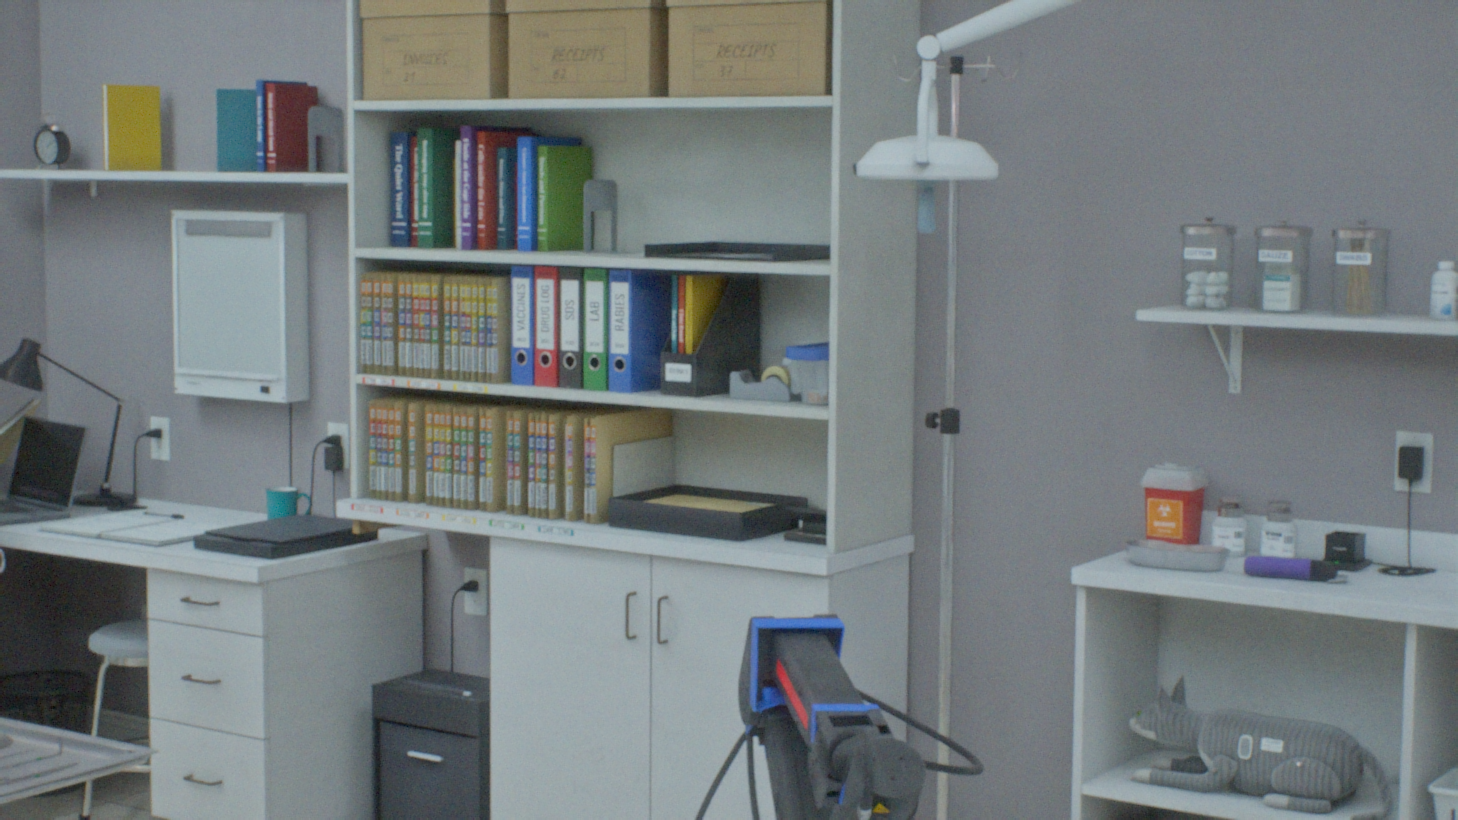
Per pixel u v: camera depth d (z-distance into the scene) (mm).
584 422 5157
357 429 5450
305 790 5483
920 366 4979
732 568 4865
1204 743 4381
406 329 5339
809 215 5087
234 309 5979
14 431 6233
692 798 4971
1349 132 4425
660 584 4971
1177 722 4418
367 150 5417
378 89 5341
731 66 4803
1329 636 4504
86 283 6396
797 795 2185
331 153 5859
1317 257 4480
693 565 4919
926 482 4995
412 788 5465
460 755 5374
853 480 4797
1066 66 4735
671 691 4978
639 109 5098
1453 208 4329
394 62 5307
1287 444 4544
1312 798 4245
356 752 5624
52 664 6595
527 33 5088
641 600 5002
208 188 6108
